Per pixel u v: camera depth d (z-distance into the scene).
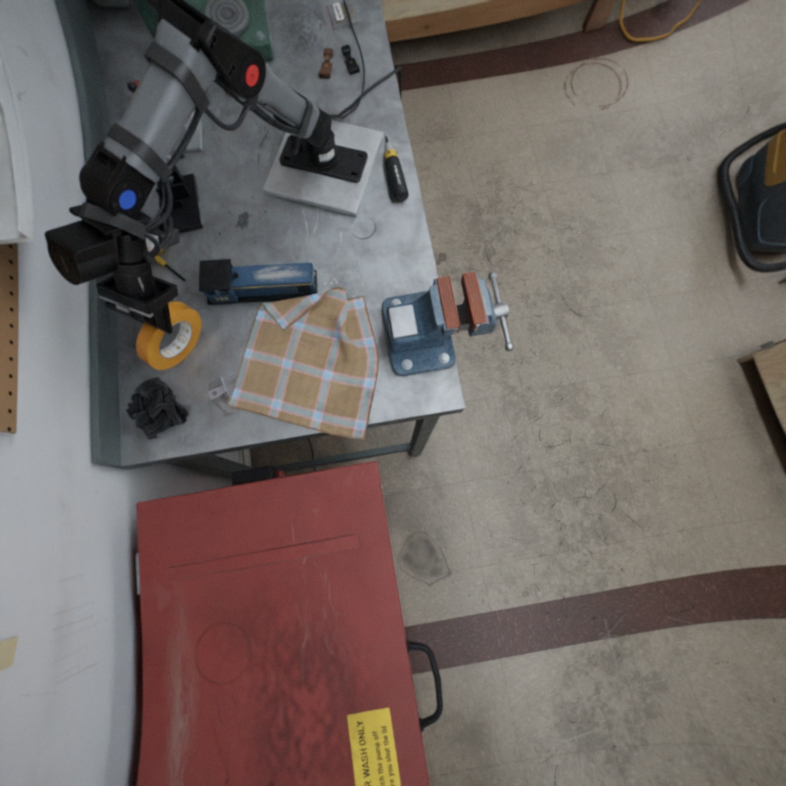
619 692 1.593
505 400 1.838
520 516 1.733
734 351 1.871
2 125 0.633
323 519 0.834
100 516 0.836
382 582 0.807
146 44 1.132
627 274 1.957
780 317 1.901
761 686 1.602
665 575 1.677
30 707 0.654
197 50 0.609
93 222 0.630
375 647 0.784
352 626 0.792
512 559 1.698
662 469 1.766
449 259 1.986
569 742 1.561
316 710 0.763
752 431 1.795
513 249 1.992
